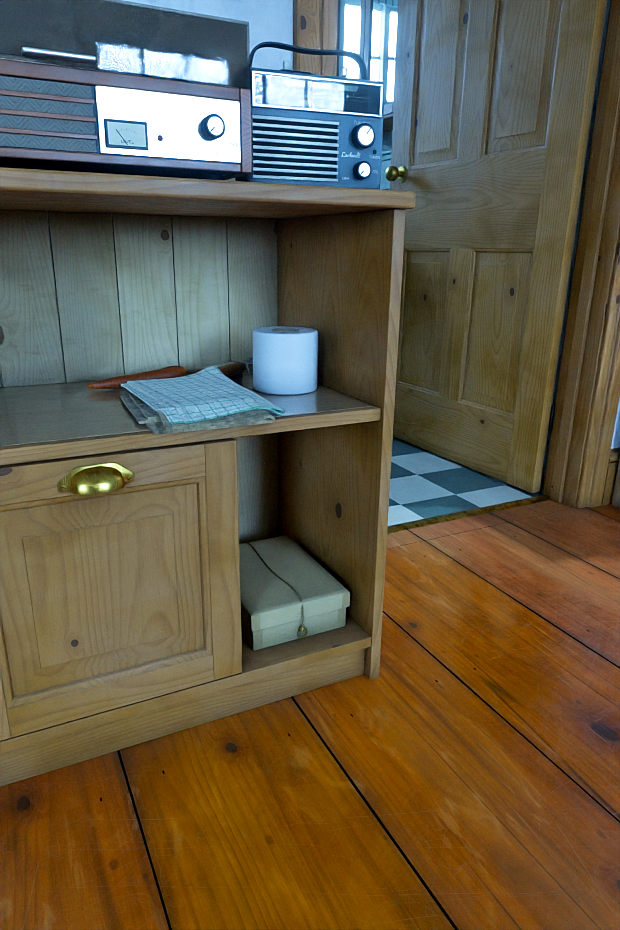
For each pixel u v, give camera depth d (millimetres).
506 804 864
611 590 1417
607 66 1594
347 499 1098
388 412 962
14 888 743
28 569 797
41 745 891
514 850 798
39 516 790
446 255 2142
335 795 876
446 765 929
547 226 1768
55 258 1054
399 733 990
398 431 2506
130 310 1131
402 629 1267
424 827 829
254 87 814
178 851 792
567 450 1857
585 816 847
